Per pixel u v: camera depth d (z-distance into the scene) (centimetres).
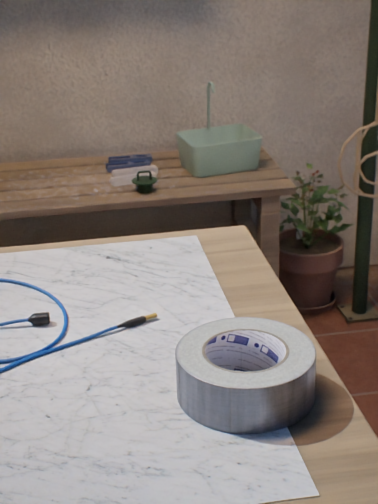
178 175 236.0
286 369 81.1
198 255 116.1
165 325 99.2
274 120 262.4
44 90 247.1
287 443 79.1
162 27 245.8
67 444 79.8
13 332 98.7
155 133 257.6
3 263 115.4
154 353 93.7
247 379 79.8
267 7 248.8
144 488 74.1
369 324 252.6
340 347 241.4
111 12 241.9
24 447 79.6
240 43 251.4
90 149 256.1
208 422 81.2
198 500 72.6
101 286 108.5
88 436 80.8
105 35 244.0
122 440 80.1
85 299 105.5
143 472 76.0
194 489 73.8
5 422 83.2
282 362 82.2
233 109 258.8
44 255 117.4
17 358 92.9
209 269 112.1
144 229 269.1
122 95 251.4
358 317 254.9
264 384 78.9
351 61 259.3
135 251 117.8
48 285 109.2
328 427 81.3
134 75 249.8
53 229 264.0
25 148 252.7
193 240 120.6
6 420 83.5
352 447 78.6
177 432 81.0
